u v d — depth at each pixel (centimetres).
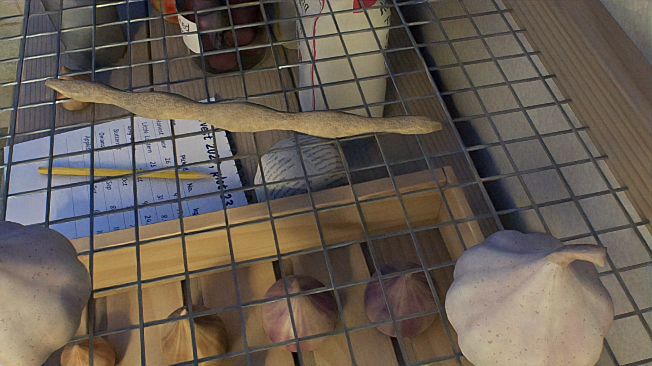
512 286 17.8
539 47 28.9
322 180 48.8
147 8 73.7
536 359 17.3
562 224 48.2
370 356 45.8
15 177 55.8
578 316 17.4
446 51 66.4
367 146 59.3
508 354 17.6
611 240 41.9
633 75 23.9
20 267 18.1
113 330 20.3
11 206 53.9
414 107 62.5
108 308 48.0
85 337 20.2
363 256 51.0
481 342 17.9
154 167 56.6
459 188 47.0
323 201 46.1
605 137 25.0
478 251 19.4
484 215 23.3
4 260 17.9
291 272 51.0
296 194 48.5
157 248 45.2
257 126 24.5
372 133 25.7
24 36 29.2
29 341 17.9
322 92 27.0
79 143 58.3
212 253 47.5
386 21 49.0
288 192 48.6
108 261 45.0
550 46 28.0
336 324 47.3
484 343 17.8
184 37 62.7
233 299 48.6
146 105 25.0
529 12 29.3
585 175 43.7
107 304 48.2
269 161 49.8
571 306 17.4
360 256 51.0
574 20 26.0
